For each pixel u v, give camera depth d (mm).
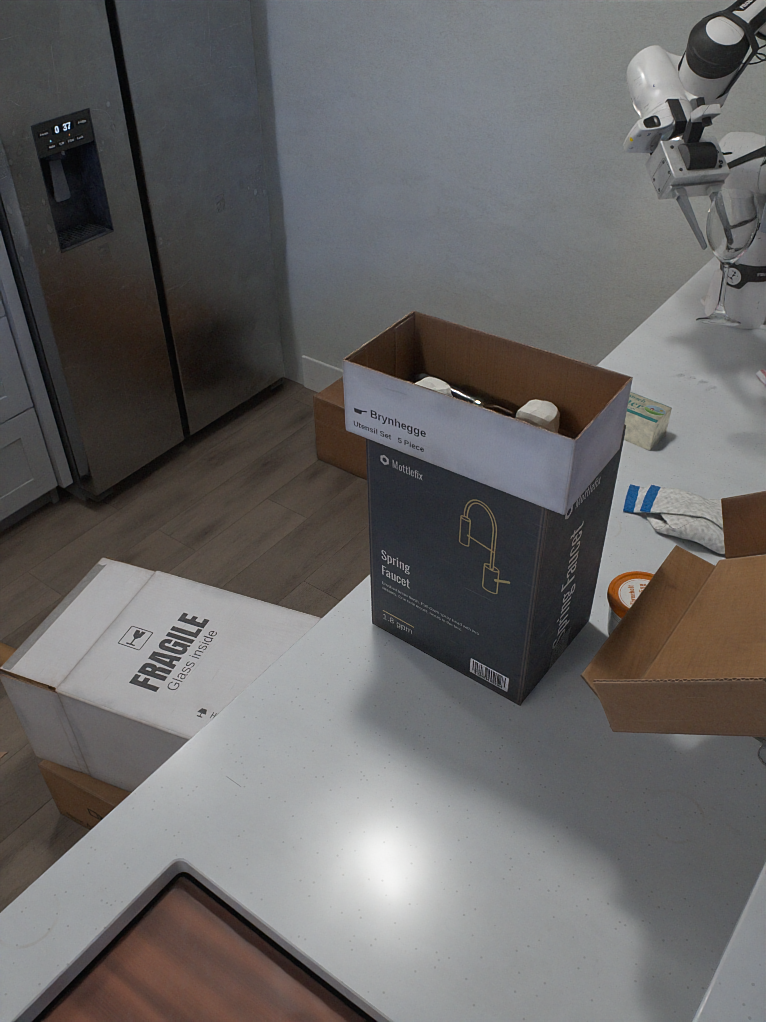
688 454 1574
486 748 1103
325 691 1177
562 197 2421
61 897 959
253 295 3077
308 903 952
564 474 893
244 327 3102
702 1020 616
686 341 1890
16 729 2251
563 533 1018
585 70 2195
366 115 2667
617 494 1489
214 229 2811
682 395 1724
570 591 1132
